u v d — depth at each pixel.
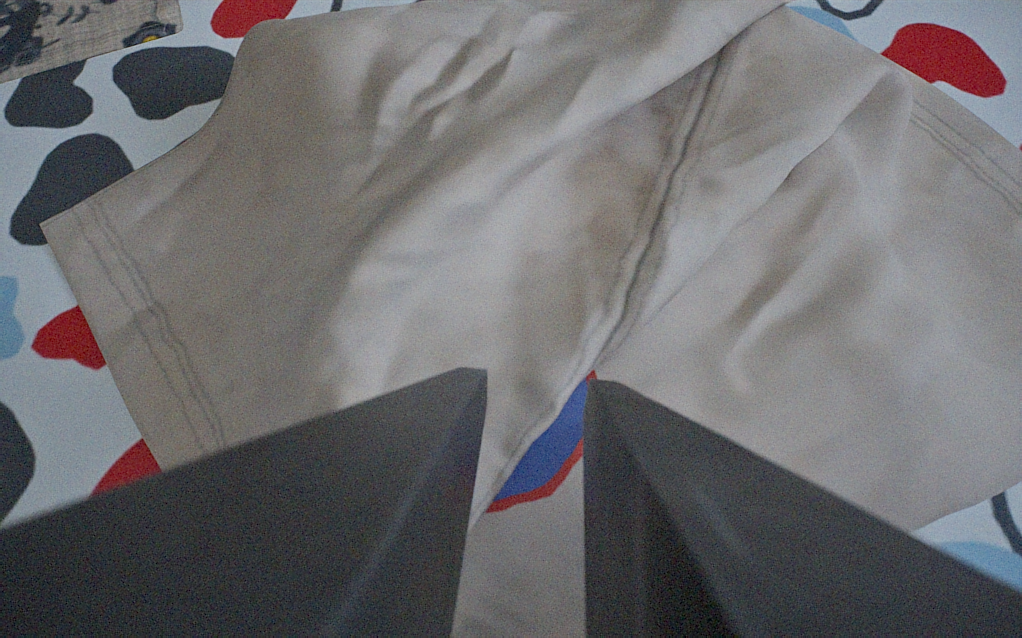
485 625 0.142
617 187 0.165
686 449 0.058
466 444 0.075
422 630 0.050
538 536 0.139
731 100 0.173
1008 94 0.222
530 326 0.147
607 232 0.155
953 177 0.205
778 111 0.163
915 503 0.138
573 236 0.159
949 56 0.231
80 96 0.242
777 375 0.146
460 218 0.140
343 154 0.176
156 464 0.178
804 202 0.166
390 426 0.057
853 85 0.164
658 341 0.152
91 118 0.237
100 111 0.238
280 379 0.151
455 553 0.073
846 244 0.160
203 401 0.181
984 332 0.173
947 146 0.211
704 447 0.059
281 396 0.149
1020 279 0.188
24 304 0.203
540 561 0.139
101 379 0.190
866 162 0.191
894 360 0.145
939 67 0.229
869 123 0.186
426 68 0.173
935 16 0.240
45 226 0.213
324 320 0.140
